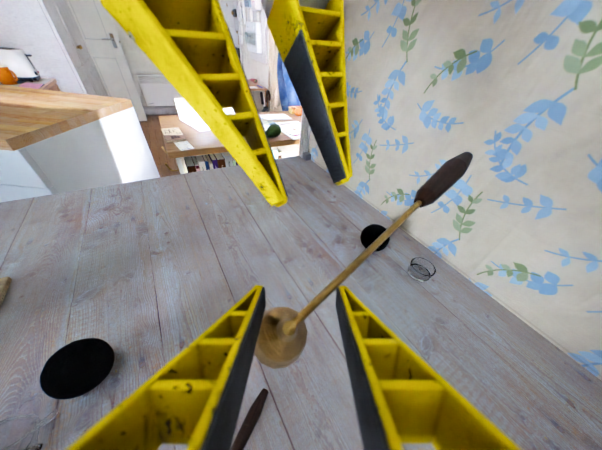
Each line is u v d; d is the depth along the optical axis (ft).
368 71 1.953
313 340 1.270
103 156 3.558
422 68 1.575
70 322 1.222
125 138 3.954
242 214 2.076
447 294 1.601
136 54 10.936
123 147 3.929
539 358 1.313
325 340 1.276
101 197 2.073
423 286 1.636
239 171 2.699
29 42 5.182
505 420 1.070
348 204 2.372
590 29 0.962
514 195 1.342
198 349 0.241
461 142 1.501
